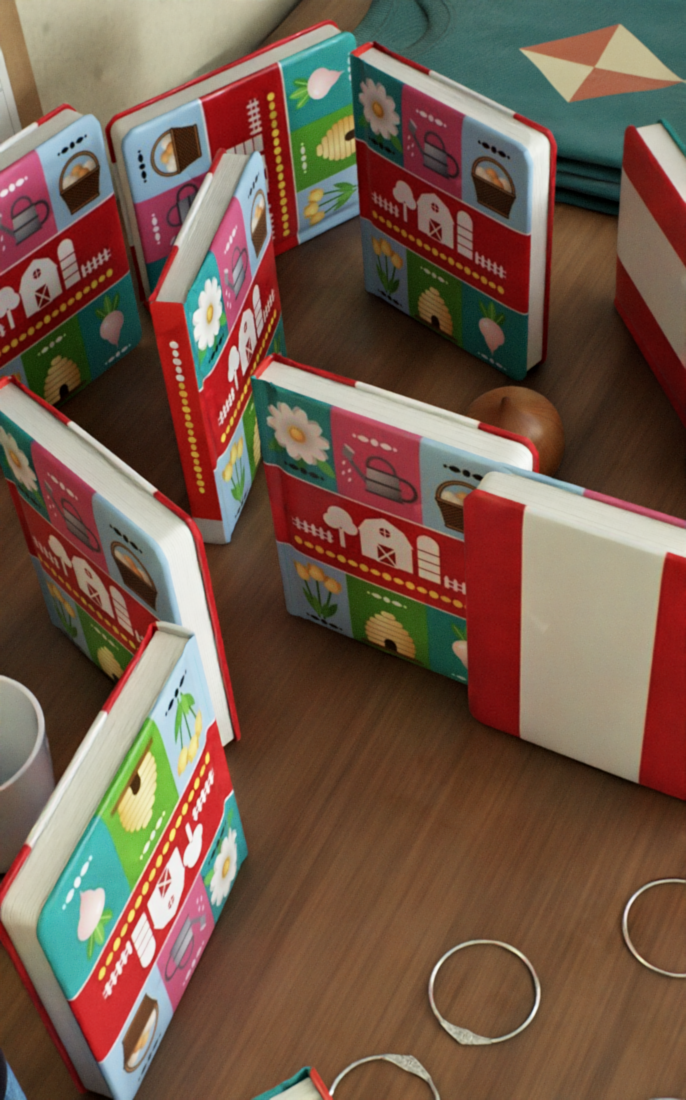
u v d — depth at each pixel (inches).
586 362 46.64
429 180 43.67
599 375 46.24
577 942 34.78
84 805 28.61
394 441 34.04
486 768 37.85
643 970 34.25
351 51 47.45
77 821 28.40
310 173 49.35
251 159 40.77
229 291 39.80
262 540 43.07
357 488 35.83
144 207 46.32
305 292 49.63
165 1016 33.65
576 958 34.54
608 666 34.35
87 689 40.25
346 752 38.44
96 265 45.36
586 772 37.57
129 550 33.39
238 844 36.15
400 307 48.44
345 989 34.47
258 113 46.72
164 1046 33.94
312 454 35.84
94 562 35.62
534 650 35.25
